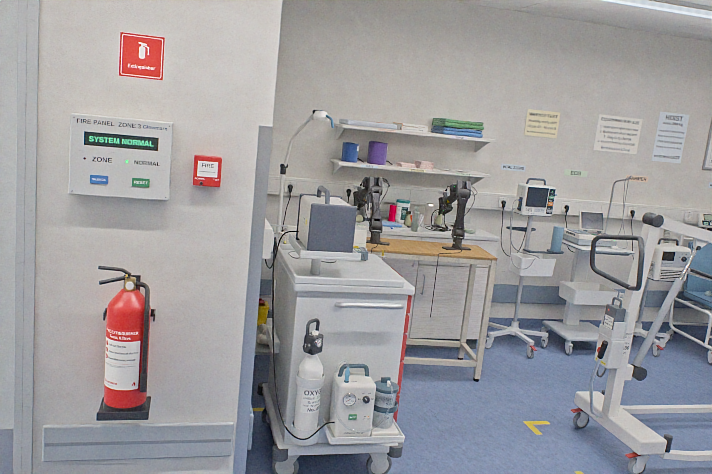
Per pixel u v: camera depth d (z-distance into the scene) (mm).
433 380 4374
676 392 4614
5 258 2474
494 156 5331
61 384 2498
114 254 2449
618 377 3529
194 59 2379
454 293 4868
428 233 4710
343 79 4916
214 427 2653
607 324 3486
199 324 2579
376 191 4439
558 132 5424
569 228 5629
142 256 2474
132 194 2354
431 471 3229
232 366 2645
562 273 5702
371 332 2925
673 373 4997
